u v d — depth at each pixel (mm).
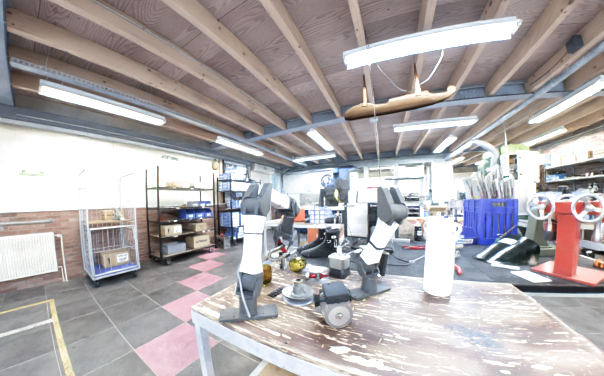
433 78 2229
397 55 1559
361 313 588
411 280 801
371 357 398
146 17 1279
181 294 2196
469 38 1228
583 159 2374
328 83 2534
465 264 935
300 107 3084
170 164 4086
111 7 1084
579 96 1480
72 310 1558
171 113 2635
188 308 1889
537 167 2620
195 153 4618
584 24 857
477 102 2325
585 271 553
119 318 1574
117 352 1147
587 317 968
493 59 1663
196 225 3902
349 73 2290
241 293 578
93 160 2736
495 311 480
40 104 1982
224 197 5545
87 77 1733
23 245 1760
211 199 5179
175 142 4101
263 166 7019
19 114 1716
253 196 670
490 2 1006
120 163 3146
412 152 5952
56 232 2181
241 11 1375
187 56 1788
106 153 2920
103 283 2303
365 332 492
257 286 584
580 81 1372
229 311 600
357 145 5331
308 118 3413
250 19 1467
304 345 457
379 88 2604
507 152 3107
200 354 642
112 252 2613
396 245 1490
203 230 4037
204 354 634
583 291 477
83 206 2614
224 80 2295
